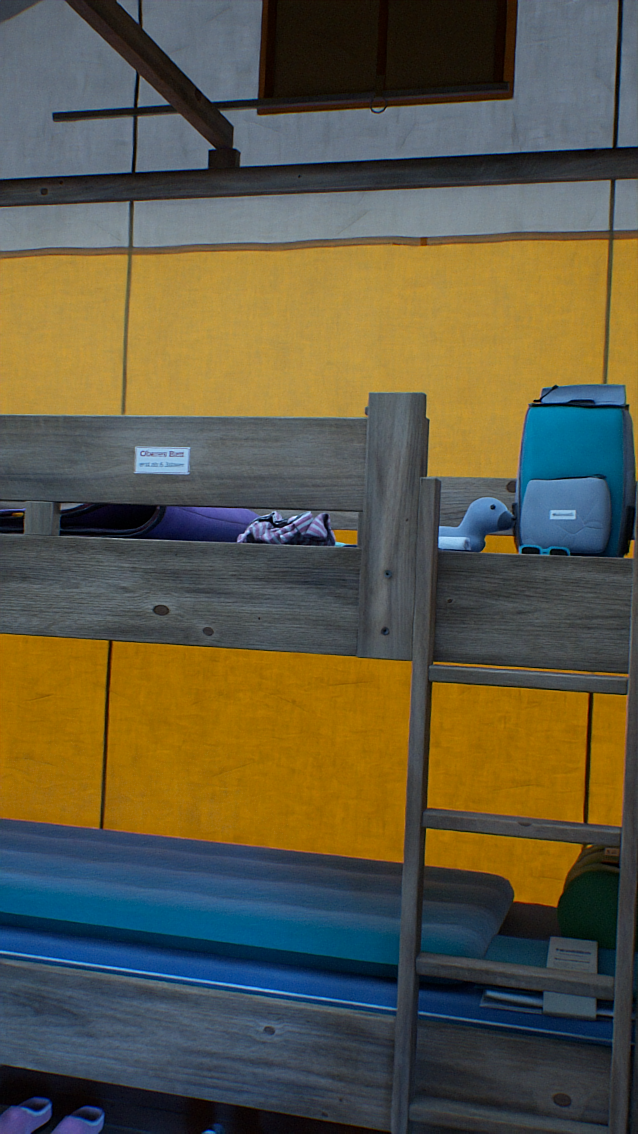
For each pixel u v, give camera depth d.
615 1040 1.985
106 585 2.318
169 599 2.282
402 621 2.128
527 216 3.068
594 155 2.990
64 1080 2.772
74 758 3.389
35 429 2.371
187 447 2.282
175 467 2.288
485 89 3.093
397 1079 2.083
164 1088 2.262
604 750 3.002
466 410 3.122
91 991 2.307
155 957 2.357
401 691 3.143
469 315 3.122
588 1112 2.051
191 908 2.396
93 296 3.416
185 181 3.288
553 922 2.732
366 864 2.820
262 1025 2.212
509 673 2.048
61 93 3.440
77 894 2.461
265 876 2.681
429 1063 2.127
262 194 3.252
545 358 3.062
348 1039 2.168
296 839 3.208
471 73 3.110
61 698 3.408
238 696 3.255
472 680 2.065
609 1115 1.988
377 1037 2.153
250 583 2.238
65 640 3.403
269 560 2.229
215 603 2.256
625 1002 1.981
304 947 2.284
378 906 2.462
